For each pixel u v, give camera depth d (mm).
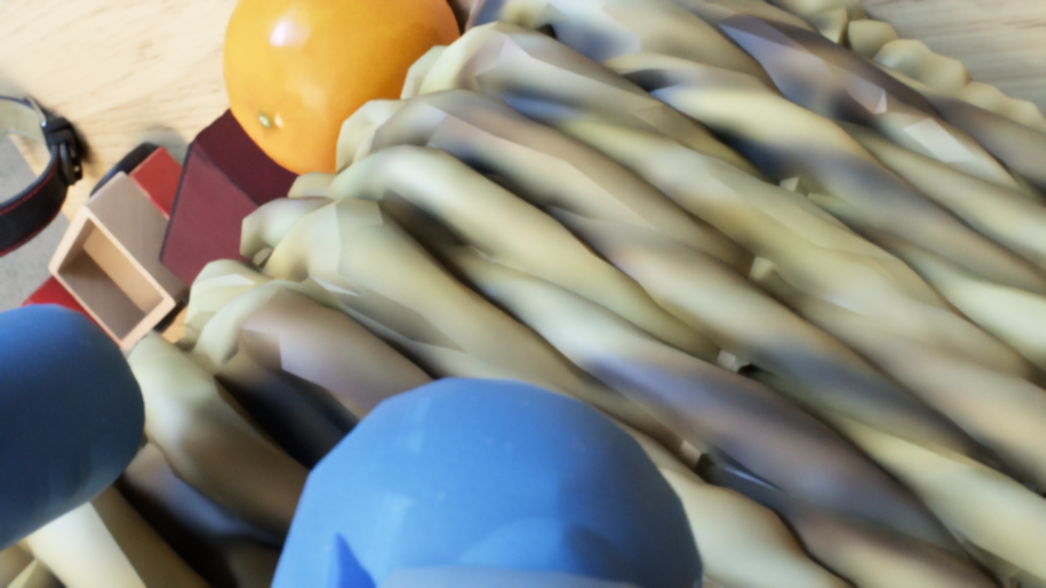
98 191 356
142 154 381
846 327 149
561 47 164
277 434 129
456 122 154
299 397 131
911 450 139
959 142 170
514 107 164
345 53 232
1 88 440
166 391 122
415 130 157
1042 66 187
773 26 175
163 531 120
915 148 171
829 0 190
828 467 133
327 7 231
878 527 132
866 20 190
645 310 146
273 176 279
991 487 136
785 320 144
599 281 145
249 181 276
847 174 160
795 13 191
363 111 177
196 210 295
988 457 143
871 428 142
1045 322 151
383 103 176
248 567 115
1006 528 133
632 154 158
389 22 235
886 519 133
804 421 135
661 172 156
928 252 159
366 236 140
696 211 156
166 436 120
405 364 130
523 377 136
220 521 121
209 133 277
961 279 156
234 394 129
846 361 144
